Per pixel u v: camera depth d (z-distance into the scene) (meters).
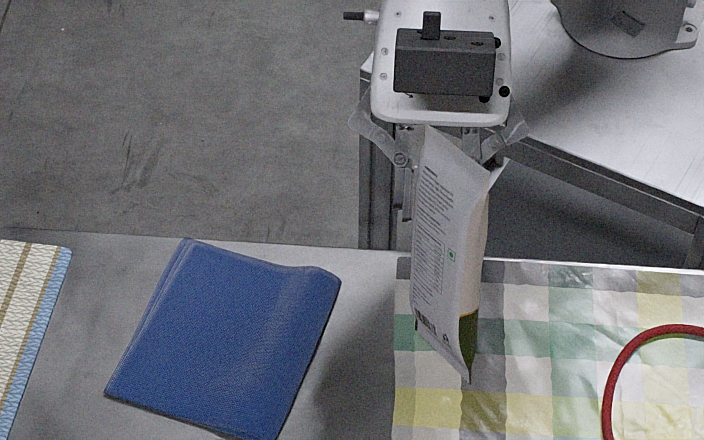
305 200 2.360
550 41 1.560
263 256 1.218
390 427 1.102
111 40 2.634
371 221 1.770
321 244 2.297
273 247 1.224
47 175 2.418
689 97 1.496
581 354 1.138
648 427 1.091
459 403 1.113
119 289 1.200
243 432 1.101
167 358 1.145
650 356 1.134
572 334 1.151
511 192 2.031
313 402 1.119
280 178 2.394
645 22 1.508
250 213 2.345
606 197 1.474
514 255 1.955
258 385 1.112
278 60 2.583
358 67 2.563
